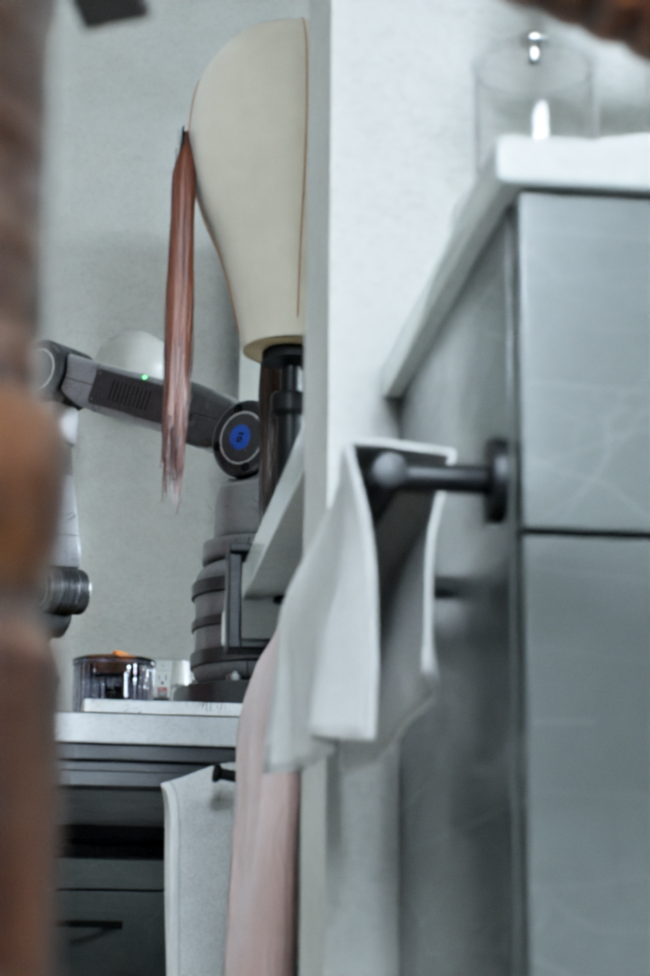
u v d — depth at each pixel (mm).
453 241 1078
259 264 1833
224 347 4226
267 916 1417
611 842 920
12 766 396
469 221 1038
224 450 2686
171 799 1903
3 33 432
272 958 1409
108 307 4218
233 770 1874
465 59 1358
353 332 1308
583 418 962
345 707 983
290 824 1421
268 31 1856
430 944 1127
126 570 4103
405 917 1207
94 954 3394
